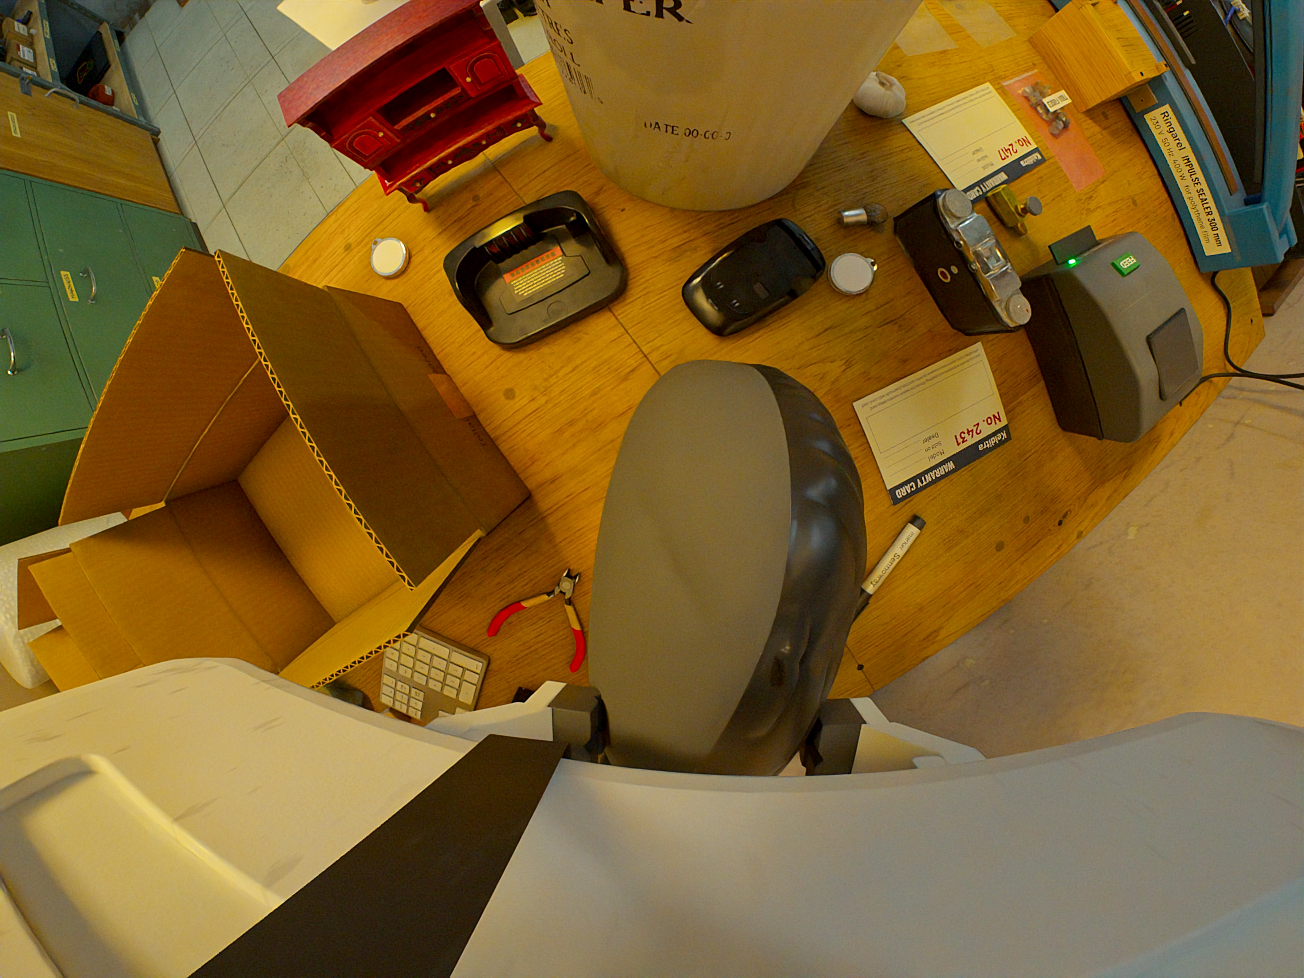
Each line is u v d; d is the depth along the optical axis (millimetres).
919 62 274
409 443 253
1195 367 223
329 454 169
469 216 330
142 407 184
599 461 387
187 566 286
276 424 365
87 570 191
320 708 52
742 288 334
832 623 59
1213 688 178
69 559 255
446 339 360
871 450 382
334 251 333
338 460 173
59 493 500
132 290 688
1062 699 289
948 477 388
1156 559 309
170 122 855
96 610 265
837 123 302
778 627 57
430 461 268
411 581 178
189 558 292
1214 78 200
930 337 354
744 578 59
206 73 807
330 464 166
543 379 369
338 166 1004
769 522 60
